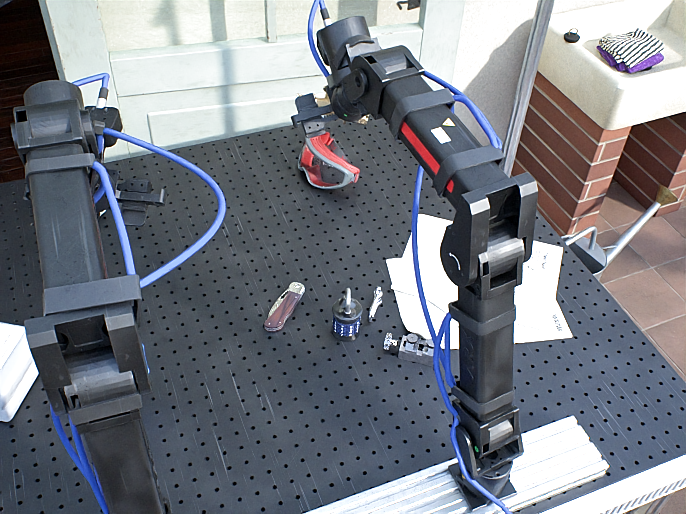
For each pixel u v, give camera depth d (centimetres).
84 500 101.9
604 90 206.9
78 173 70.1
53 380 63.6
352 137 162.0
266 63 182.9
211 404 113.4
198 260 134.4
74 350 65.8
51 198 68.2
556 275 135.2
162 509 78.2
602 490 106.3
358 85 90.0
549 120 238.4
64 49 167.2
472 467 94.3
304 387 116.2
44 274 64.2
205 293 128.9
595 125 218.8
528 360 121.6
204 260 134.4
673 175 248.6
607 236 254.6
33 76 309.0
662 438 112.3
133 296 62.4
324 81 192.2
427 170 83.3
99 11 164.3
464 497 100.8
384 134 163.2
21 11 346.2
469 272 79.0
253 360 119.4
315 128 106.1
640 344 124.8
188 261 134.1
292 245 138.0
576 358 122.2
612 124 210.0
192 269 132.8
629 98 204.7
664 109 214.7
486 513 99.6
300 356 120.3
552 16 226.6
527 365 120.8
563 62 219.9
